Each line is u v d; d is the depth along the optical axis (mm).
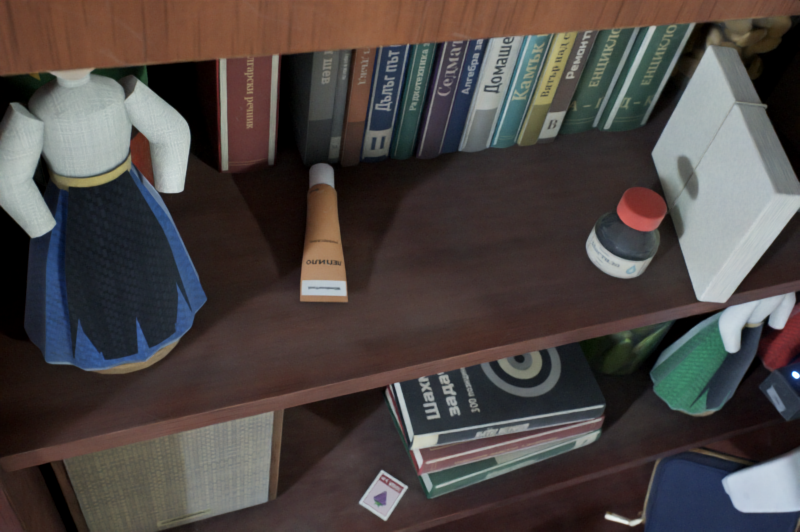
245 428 593
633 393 867
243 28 240
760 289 612
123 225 408
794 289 636
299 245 564
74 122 357
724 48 605
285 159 617
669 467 902
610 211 640
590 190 652
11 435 442
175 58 240
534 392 739
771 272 625
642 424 843
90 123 361
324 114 580
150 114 383
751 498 780
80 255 407
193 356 493
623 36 625
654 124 724
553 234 613
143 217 417
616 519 968
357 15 250
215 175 594
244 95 545
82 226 398
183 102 640
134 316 446
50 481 625
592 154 682
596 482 1293
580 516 1250
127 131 383
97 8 219
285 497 729
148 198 423
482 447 728
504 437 737
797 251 646
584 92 660
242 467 641
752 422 868
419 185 623
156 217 431
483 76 599
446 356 524
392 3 251
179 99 641
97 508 610
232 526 704
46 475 609
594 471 798
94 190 390
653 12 294
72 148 366
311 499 731
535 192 640
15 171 359
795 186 511
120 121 374
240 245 555
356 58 545
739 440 1137
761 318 764
